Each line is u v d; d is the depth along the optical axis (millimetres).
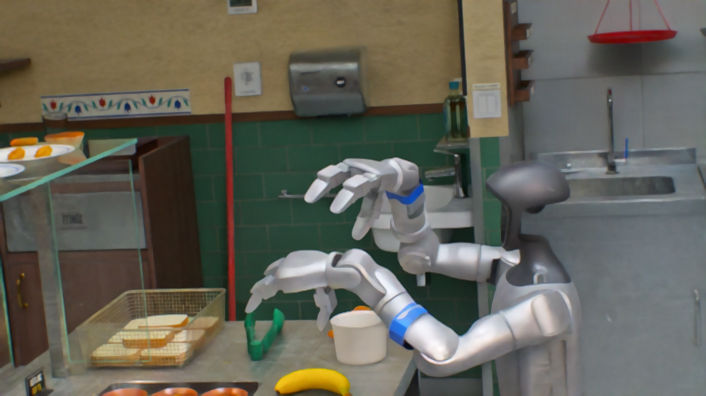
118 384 2505
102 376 2543
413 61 4650
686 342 4063
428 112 4668
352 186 2063
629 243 4035
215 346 2689
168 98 4843
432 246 2326
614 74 4527
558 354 2127
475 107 3977
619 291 4071
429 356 1976
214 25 4760
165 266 4552
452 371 1989
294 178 4820
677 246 4009
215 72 4795
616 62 4518
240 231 4901
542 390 2148
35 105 4954
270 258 4900
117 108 4889
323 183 2096
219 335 2767
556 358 2127
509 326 2013
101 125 4911
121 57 4852
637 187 4374
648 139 4550
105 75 4878
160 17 4793
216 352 2647
